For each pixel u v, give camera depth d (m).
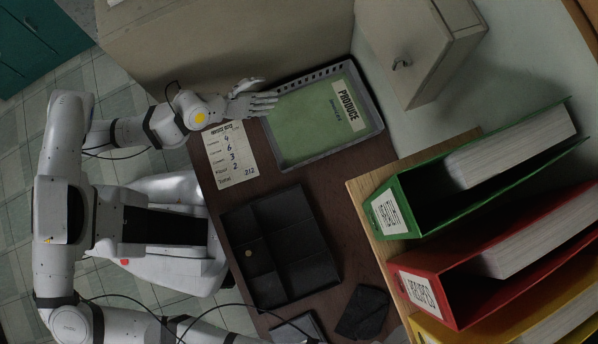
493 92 0.590
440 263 0.394
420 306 0.477
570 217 0.373
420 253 0.541
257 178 1.283
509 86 0.538
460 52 0.577
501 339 0.353
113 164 2.063
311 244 1.241
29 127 2.110
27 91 2.156
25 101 2.143
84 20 1.505
